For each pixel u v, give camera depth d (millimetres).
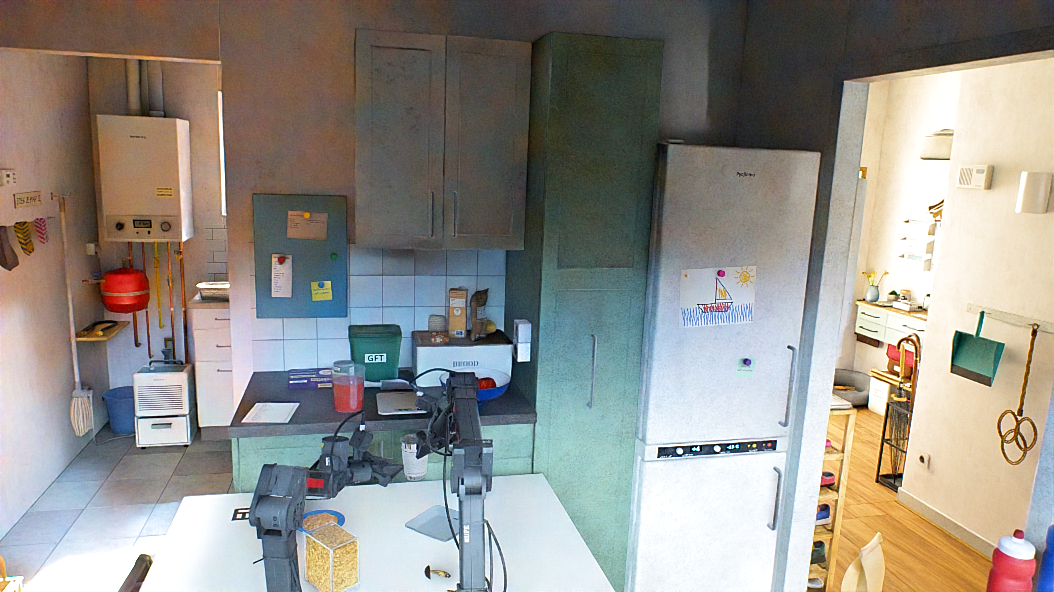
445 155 2541
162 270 4639
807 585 3108
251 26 2612
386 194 2518
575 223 2449
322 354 2897
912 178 5432
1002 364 3336
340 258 2835
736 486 2727
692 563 2747
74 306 4104
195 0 2552
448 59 2480
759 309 2601
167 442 4265
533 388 2573
